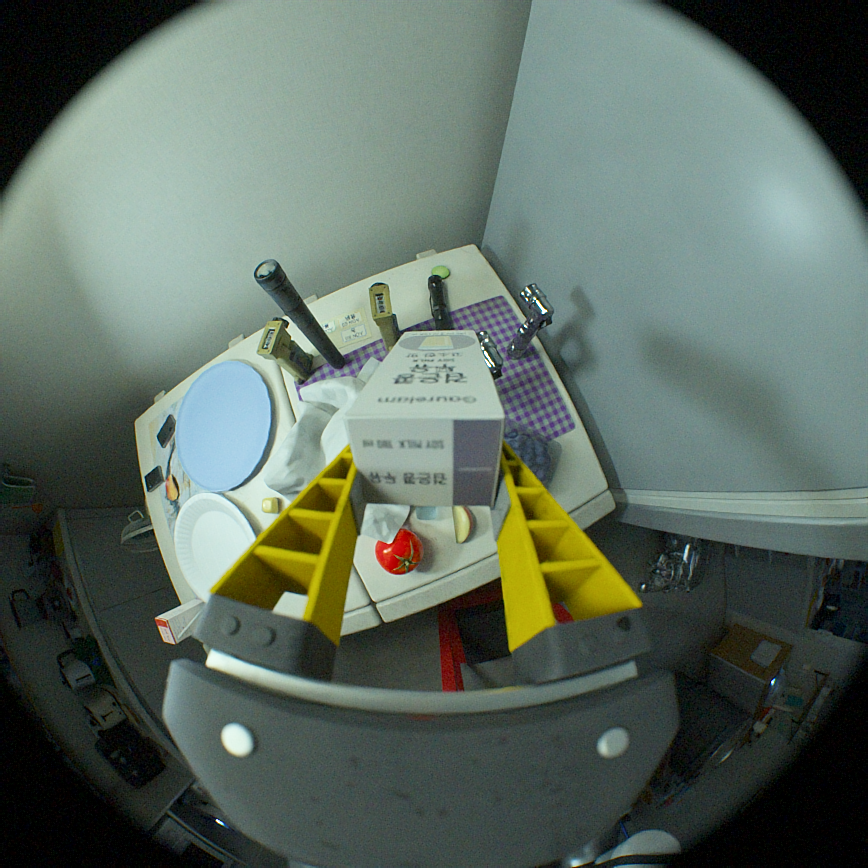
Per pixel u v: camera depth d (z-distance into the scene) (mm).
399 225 465
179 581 388
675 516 320
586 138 171
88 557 578
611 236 243
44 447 281
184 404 426
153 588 907
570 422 434
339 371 445
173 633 267
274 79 109
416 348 140
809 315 65
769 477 148
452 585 400
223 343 532
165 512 407
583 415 495
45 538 394
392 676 1200
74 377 269
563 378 511
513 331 457
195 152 147
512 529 79
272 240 365
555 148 218
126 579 758
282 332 344
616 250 249
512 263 479
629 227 211
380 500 99
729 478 208
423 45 116
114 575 693
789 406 112
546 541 78
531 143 243
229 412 433
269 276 204
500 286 473
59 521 466
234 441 425
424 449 84
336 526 70
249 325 532
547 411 437
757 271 100
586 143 177
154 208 176
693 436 254
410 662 1216
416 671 1206
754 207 67
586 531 1320
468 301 467
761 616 794
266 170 238
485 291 471
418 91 194
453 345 143
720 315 162
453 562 405
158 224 203
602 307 327
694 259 159
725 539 221
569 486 421
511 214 392
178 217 218
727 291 141
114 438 519
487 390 91
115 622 559
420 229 496
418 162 329
